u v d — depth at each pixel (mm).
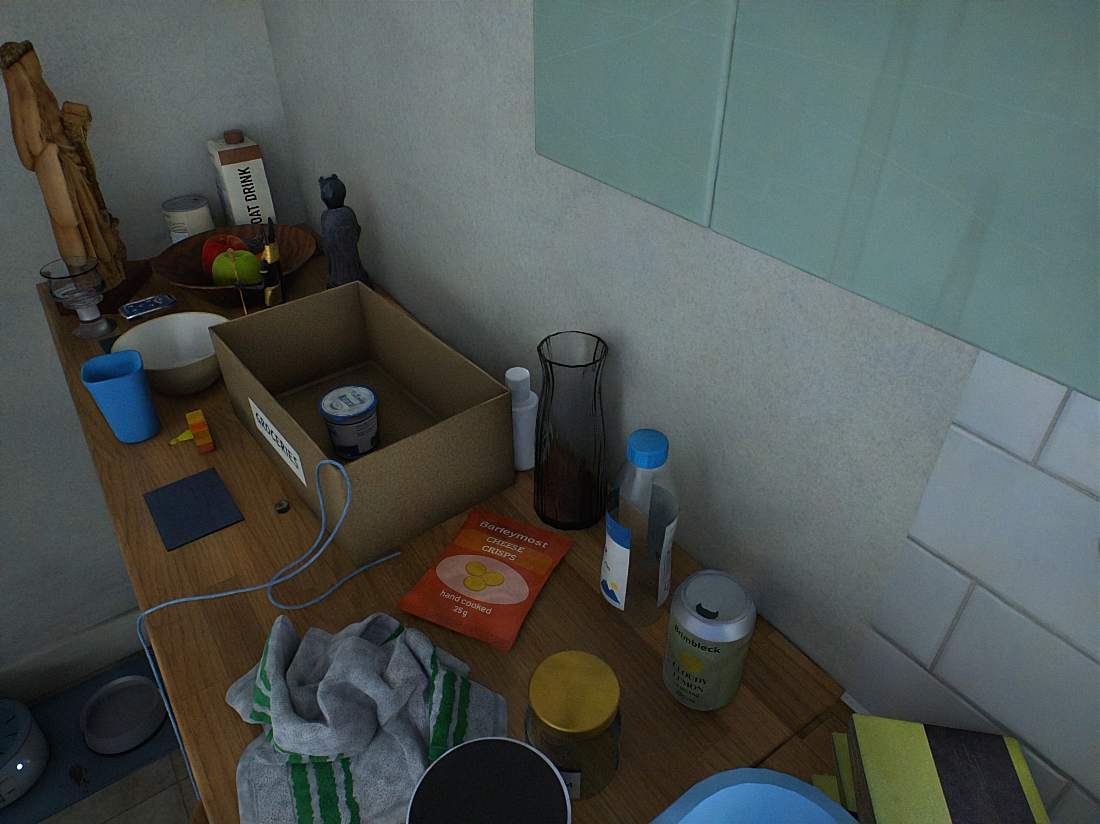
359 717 572
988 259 102
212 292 1112
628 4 141
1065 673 457
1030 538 446
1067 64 87
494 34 737
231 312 1184
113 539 1583
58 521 1494
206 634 682
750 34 121
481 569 725
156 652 667
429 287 1092
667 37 136
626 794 564
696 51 131
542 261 809
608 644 673
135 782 1487
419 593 709
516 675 647
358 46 1007
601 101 157
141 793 1470
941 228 106
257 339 929
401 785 564
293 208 1467
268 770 575
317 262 1336
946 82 99
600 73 154
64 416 1403
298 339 966
